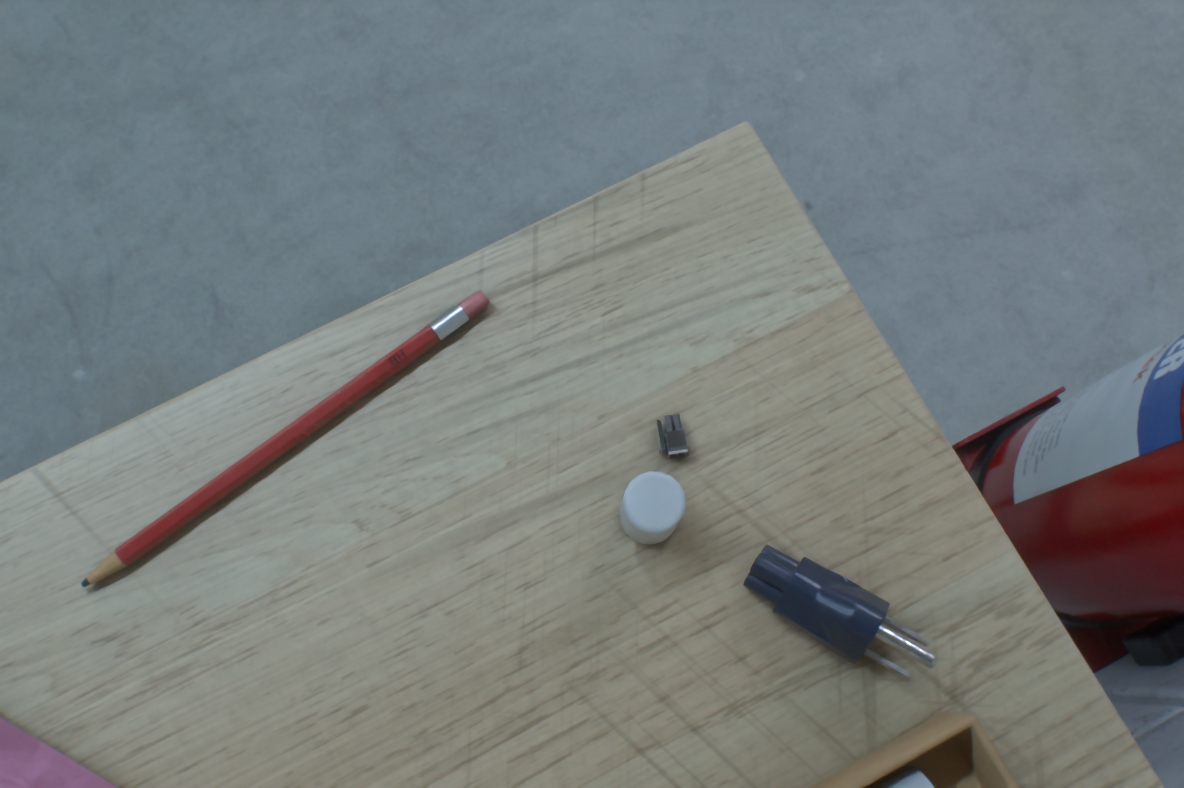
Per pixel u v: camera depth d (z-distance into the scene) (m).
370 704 0.381
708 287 0.418
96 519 0.398
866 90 1.435
